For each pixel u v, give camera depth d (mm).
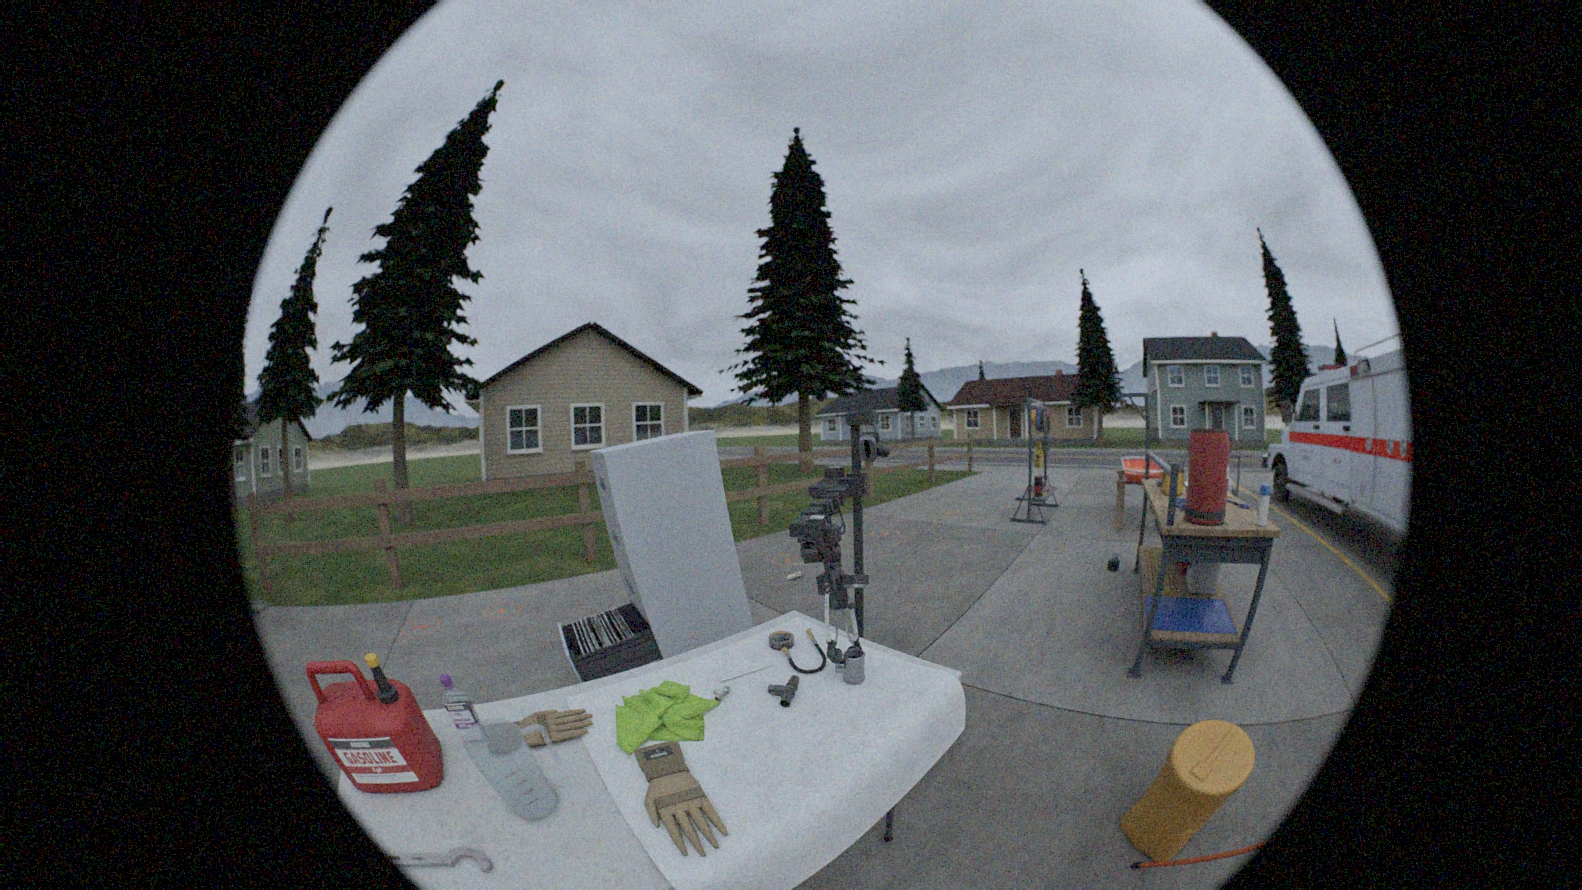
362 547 1523
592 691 666
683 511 1876
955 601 2661
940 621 2378
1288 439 2712
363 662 720
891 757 543
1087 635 1795
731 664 870
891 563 3661
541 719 492
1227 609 1092
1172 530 1182
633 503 1687
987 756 1085
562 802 318
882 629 2354
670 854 279
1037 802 757
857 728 619
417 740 205
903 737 587
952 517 5386
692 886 232
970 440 10759
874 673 820
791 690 727
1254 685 630
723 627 2024
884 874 599
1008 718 1291
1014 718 1280
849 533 4890
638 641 1688
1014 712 1322
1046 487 5357
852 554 4023
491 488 2810
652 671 804
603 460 1626
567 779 377
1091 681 1359
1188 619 1208
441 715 367
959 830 737
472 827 155
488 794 248
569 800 329
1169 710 891
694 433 1952
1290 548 1507
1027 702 1367
